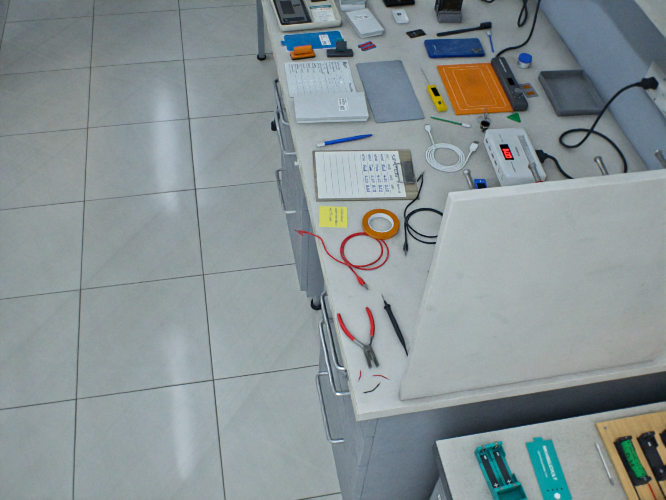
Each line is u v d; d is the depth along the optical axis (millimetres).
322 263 1445
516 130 1664
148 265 2389
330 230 1495
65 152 2717
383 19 2009
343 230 1497
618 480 1173
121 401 2067
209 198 2596
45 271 2354
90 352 2166
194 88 2996
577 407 1426
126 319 2248
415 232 1497
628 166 1665
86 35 3207
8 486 1891
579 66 1910
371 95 1784
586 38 1868
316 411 2076
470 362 1184
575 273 1029
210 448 1989
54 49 3130
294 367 2166
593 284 1063
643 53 1632
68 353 2160
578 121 1762
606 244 985
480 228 900
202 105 2928
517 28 2013
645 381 1390
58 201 2555
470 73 1858
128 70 3055
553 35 1999
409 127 1717
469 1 2092
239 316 2275
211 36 3242
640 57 1646
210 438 2008
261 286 2354
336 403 1671
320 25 1956
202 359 2169
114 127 2819
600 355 1261
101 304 2280
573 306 1103
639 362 1318
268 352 2195
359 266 1430
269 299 2323
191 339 2212
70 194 2579
